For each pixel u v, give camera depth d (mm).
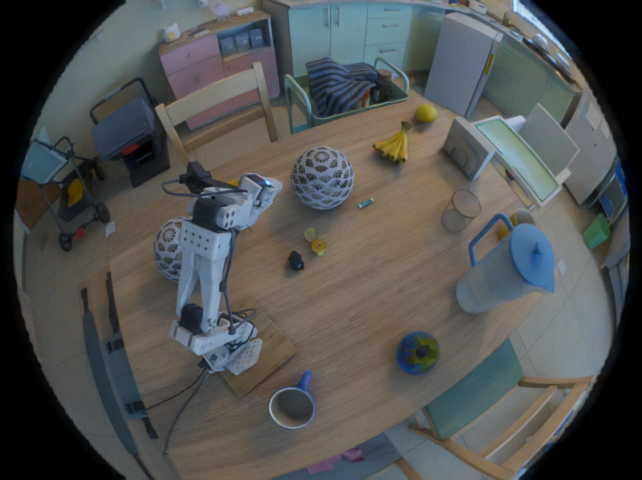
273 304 570
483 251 616
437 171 727
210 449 418
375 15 1452
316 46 1551
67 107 1138
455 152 724
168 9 1103
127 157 1541
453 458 909
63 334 1145
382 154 701
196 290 582
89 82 1153
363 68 997
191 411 457
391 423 452
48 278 1326
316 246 604
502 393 681
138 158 1698
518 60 1464
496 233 638
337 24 1416
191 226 264
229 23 1293
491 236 634
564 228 1478
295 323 552
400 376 497
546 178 734
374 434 443
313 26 1393
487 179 719
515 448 849
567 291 1263
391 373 501
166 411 450
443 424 659
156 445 607
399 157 699
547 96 1402
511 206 677
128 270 601
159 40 1307
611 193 1315
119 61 1222
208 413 459
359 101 922
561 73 1090
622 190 948
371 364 511
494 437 927
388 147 712
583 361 1006
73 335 1157
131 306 558
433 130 807
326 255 618
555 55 1204
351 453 606
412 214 663
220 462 405
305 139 780
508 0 1149
